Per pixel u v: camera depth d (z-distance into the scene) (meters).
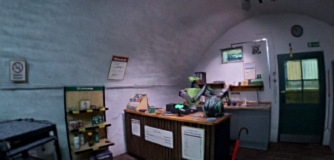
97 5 1.702
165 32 2.785
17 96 1.433
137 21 2.253
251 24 3.329
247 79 3.409
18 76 1.370
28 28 1.280
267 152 2.502
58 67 1.797
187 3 2.395
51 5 1.320
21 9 1.102
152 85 3.294
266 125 2.621
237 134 3.005
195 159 1.748
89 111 1.979
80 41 1.882
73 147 1.805
